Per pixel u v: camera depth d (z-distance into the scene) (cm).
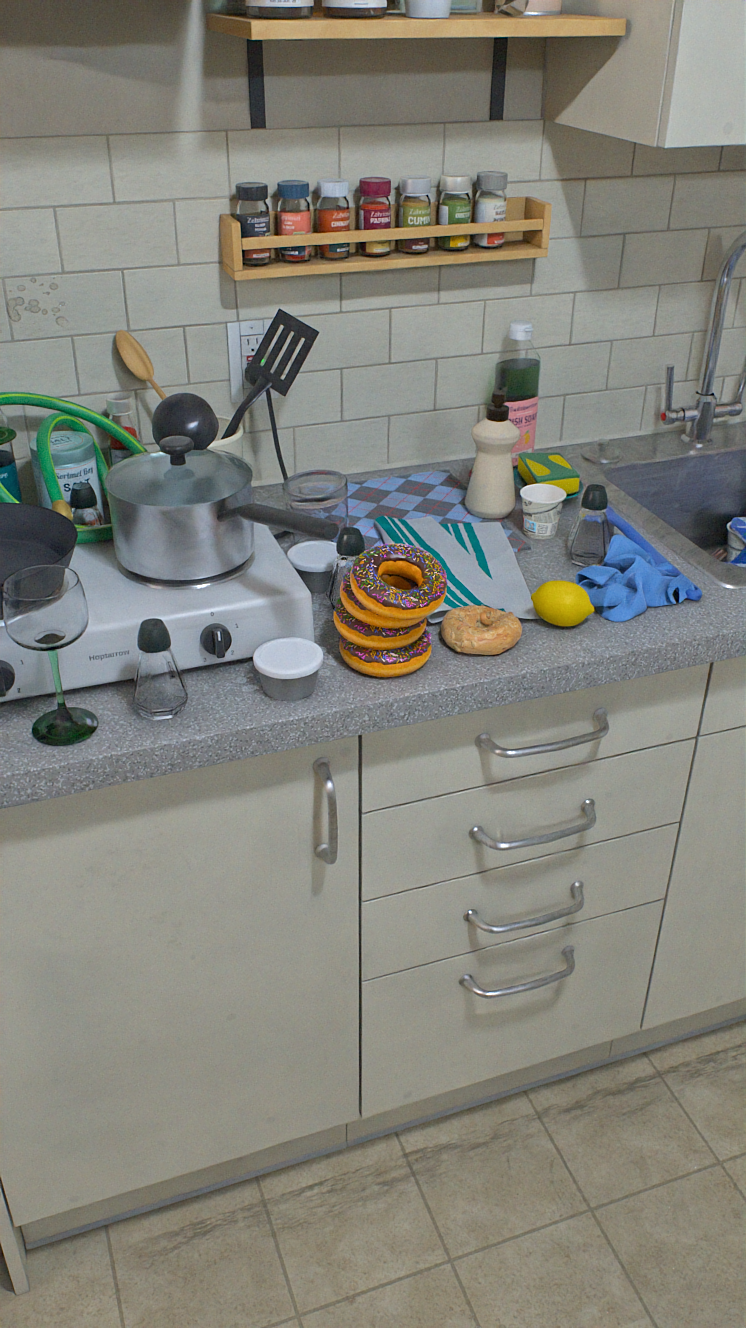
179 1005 139.2
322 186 147.6
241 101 143.7
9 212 140.2
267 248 148.4
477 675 125.4
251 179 148.2
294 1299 156.8
